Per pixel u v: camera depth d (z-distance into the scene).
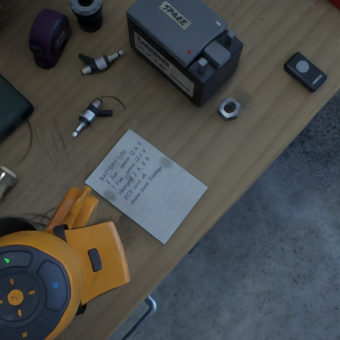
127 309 0.750
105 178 0.790
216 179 0.801
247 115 0.827
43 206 0.783
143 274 0.763
